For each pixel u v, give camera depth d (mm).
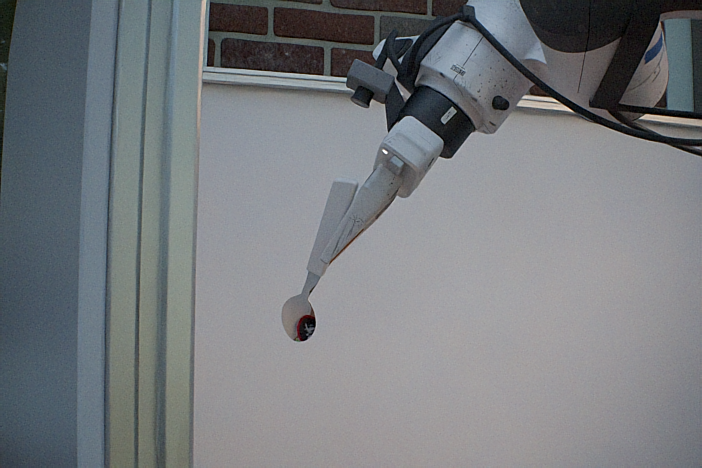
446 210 1671
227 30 1995
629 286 1783
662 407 1799
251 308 1560
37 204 414
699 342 1831
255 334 1561
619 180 1783
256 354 1560
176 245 235
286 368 1575
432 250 1661
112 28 232
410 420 1638
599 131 1773
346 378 1606
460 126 854
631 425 1776
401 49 898
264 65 2013
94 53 230
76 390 229
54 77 348
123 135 232
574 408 1738
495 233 1699
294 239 1586
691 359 1823
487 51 840
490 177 1700
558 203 1740
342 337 1606
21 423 535
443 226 1669
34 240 427
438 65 843
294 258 1585
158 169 239
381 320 1628
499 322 1696
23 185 575
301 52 2037
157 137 239
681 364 1815
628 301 1781
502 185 1706
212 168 1548
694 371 1825
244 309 1557
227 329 1547
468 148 1688
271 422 1564
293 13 2034
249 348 1557
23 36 762
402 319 1640
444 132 848
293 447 1574
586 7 731
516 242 1711
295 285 1584
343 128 1619
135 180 233
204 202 1542
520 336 1708
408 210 1650
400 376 1635
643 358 1788
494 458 1685
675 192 1823
